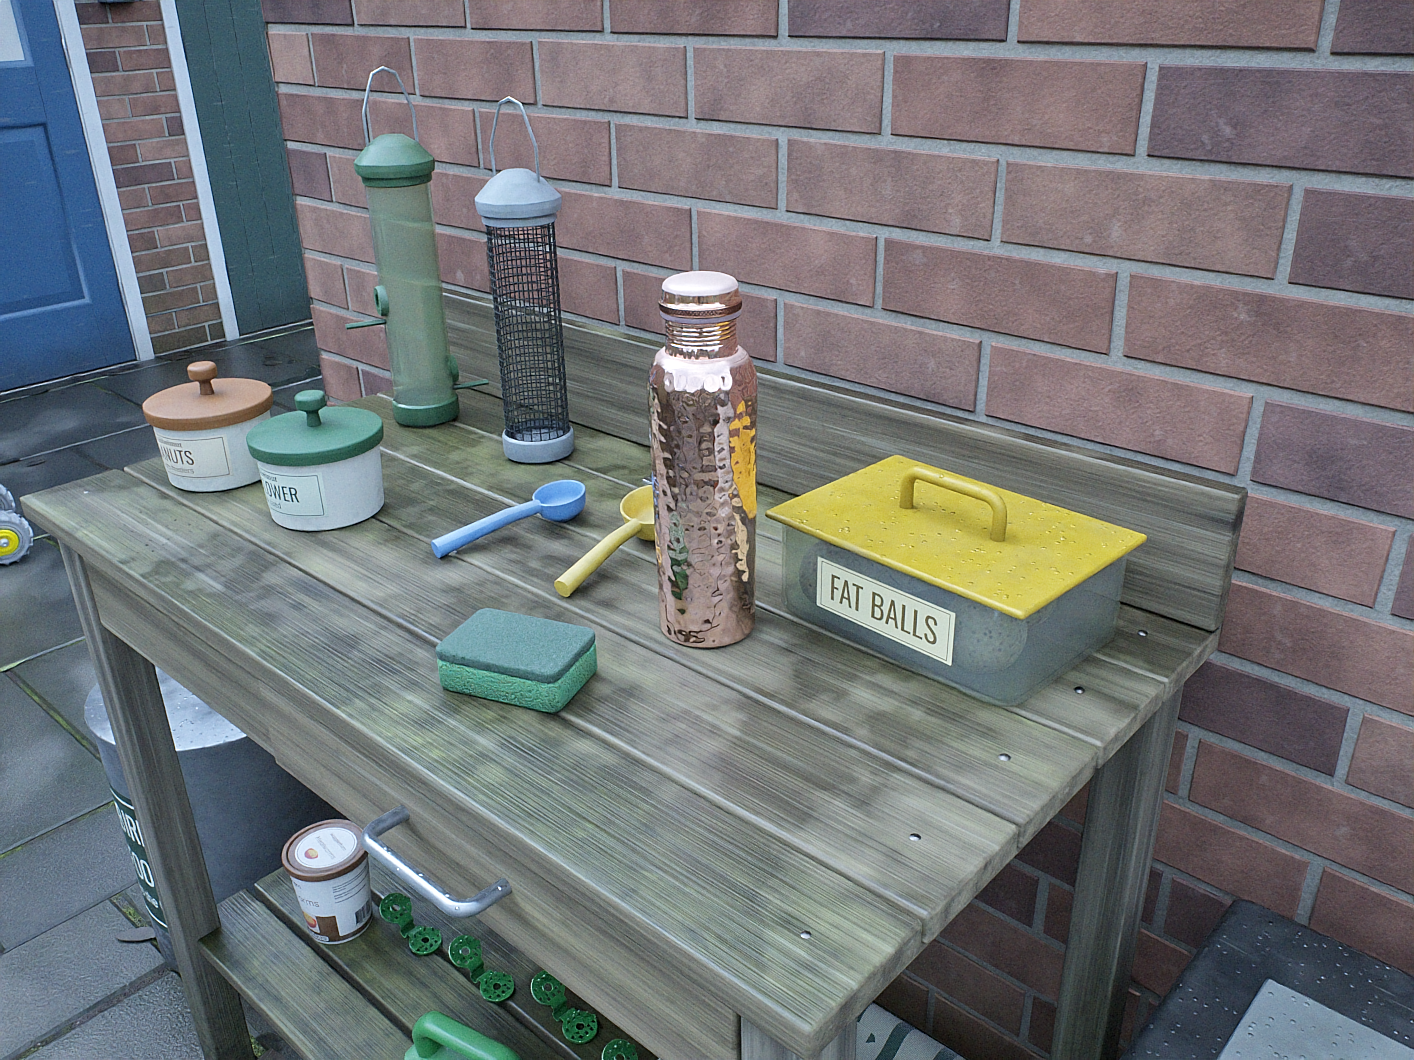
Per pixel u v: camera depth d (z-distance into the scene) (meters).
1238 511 0.825
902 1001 1.366
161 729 1.252
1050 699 0.794
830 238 1.078
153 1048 1.553
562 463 1.200
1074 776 0.723
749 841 0.669
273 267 4.639
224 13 4.237
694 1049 0.658
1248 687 0.948
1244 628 0.933
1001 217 0.961
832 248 1.081
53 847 1.917
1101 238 0.907
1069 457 0.896
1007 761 0.733
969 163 0.961
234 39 4.288
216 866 1.554
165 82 4.152
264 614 0.918
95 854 1.900
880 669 0.831
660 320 1.264
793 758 0.739
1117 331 0.926
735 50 1.081
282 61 1.592
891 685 0.813
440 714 0.790
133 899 1.805
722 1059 0.642
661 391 0.784
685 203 1.189
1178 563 0.865
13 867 1.876
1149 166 0.868
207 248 4.425
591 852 0.664
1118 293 0.915
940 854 0.657
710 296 0.758
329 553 1.014
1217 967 0.865
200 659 1.009
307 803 1.596
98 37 3.957
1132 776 0.905
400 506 1.101
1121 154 0.877
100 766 2.112
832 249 1.081
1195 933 1.059
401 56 1.416
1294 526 0.881
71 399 3.966
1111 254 0.906
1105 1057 1.038
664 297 0.773
